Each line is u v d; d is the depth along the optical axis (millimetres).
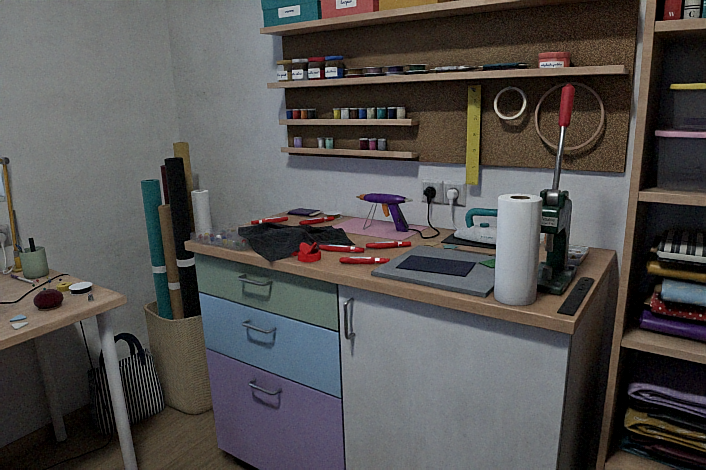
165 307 2244
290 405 1583
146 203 2125
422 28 1592
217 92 2201
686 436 1154
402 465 1374
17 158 1841
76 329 2107
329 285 1374
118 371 1622
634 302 1339
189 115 2340
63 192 1997
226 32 2091
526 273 1058
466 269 1266
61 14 1902
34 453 1970
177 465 1897
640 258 1328
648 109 1044
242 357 1666
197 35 2192
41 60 1865
